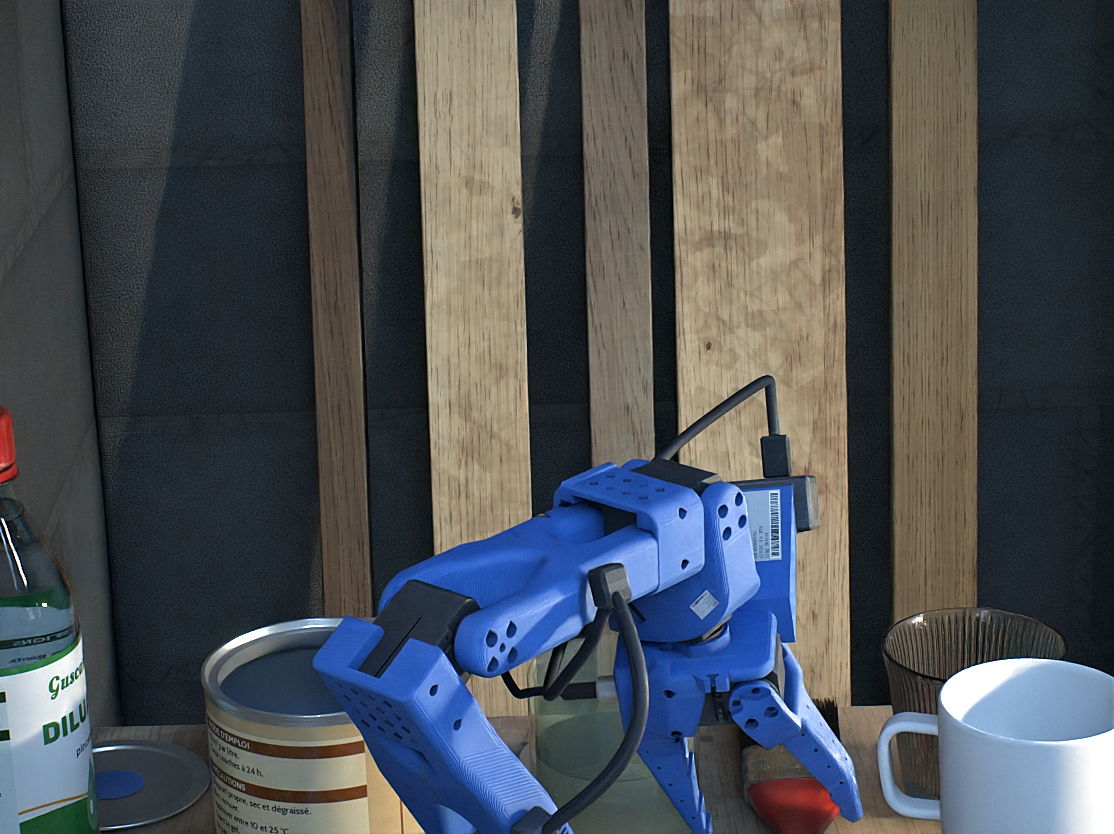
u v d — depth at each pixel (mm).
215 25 1999
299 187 2040
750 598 1116
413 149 2031
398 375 2091
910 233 1895
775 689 1090
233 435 2106
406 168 2036
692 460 1943
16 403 1798
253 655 1289
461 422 1914
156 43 2003
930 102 1877
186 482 2119
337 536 1966
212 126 2024
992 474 2121
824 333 1932
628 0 1861
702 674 1082
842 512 1948
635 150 1878
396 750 990
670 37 1905
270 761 1217
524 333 1903
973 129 1881
